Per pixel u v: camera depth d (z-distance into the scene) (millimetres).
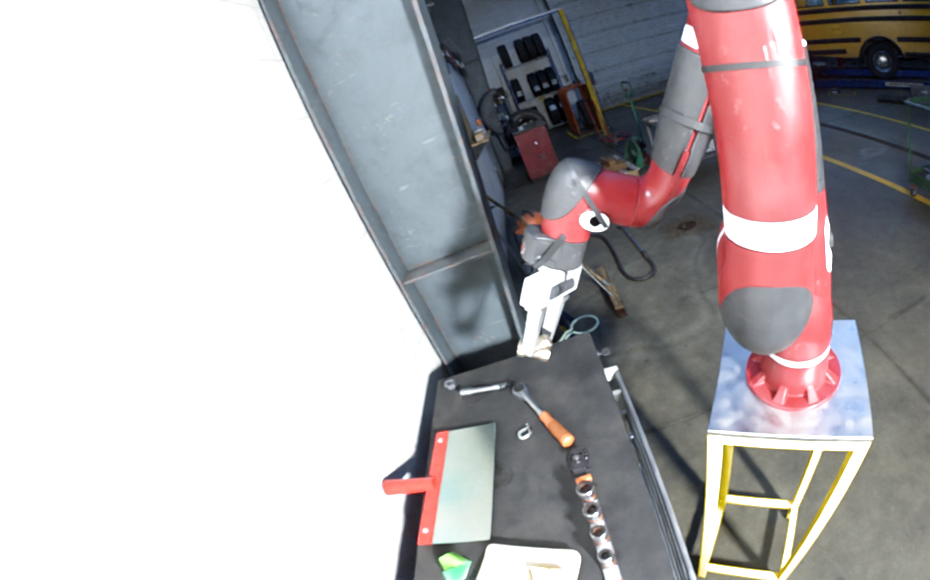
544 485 703
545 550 560
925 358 1136
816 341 508
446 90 966
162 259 461
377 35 962
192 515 362
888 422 1069
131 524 271
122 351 355
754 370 665
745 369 690
